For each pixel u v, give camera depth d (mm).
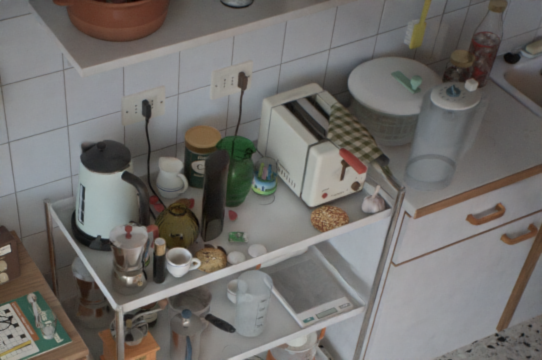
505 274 2955
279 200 2473
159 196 2472
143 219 2249
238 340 2626
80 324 2649
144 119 2406
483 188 2528
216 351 2598
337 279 2784
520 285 3049
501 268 2917
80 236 2333
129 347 2433
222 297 2731
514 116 2721
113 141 2256
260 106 2580
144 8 1904
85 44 1950
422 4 2610
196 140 2407
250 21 2020
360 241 2737
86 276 2503
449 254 2719
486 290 2970
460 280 2852
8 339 2202
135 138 2447
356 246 2765
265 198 2477
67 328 2233
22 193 2398
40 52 2146
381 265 2551
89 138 2377
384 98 2500
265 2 2069
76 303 2626
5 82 2156
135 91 2345
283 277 2758
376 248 2677
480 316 3073
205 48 2357
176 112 2454
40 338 2207
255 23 2023
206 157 2413
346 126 2360
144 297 2201
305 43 2503
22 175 2358
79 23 1947
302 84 2599
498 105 2753
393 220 2432
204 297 2650
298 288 2731
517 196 2674
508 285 3014
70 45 1946
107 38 1944
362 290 2817
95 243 2291
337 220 2399
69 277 2687
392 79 2549
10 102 2198
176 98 2422
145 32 1952
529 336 3341
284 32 2444
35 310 2252
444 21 2697
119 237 2139
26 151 2313
